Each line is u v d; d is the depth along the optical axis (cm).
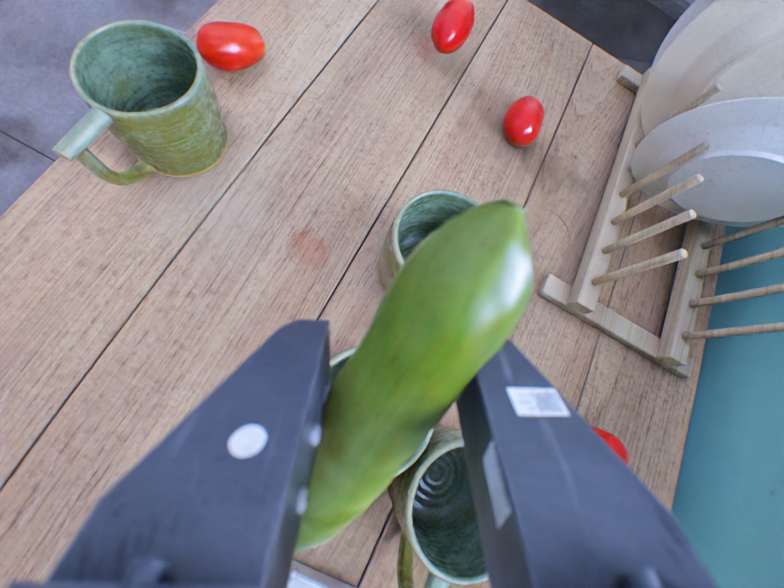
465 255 7.7
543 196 40.2
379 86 38.9
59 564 5.3
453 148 39.0
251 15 37.5
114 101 28.2
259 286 31.1
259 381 8.8
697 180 28.6
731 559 30.5
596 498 7.0
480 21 44.7
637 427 35.9
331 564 27.3
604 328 36.5
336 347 31.3
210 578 5.3
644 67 56.6
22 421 25.1
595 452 7.9
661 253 42.1
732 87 32.2
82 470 25.2
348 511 11.3
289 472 6.9
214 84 34.7
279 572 6.4
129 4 118.9
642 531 6.5
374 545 28.3
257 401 8.3
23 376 25.8
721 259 47.4
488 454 8.2
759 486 31.4
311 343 10.2
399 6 42.3
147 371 27.7
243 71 35.7
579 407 35.0
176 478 6.6
